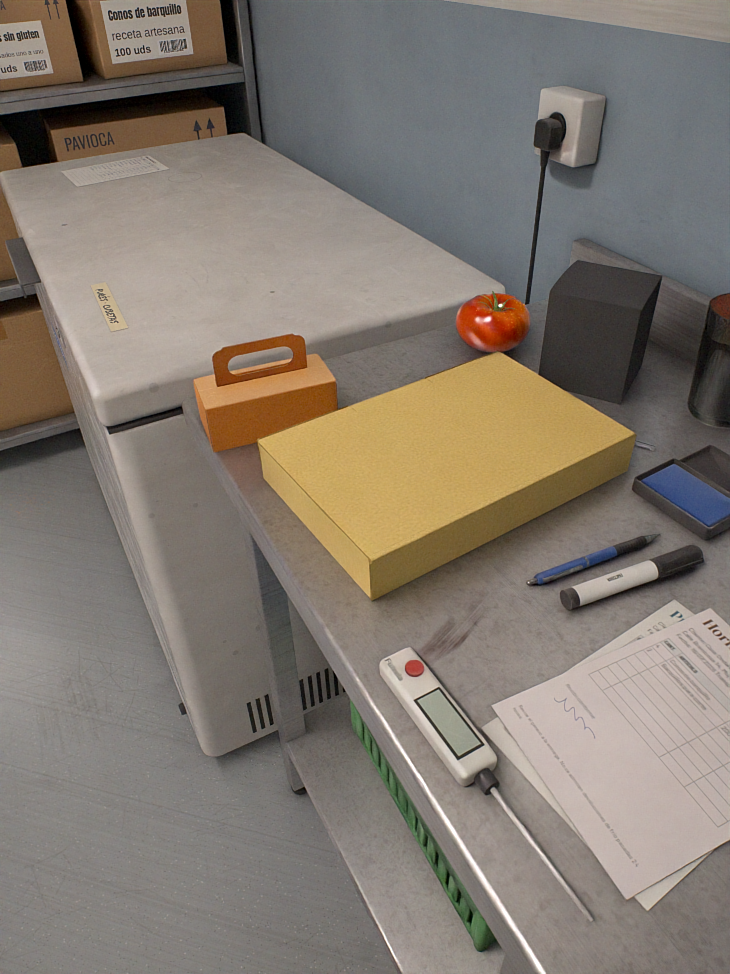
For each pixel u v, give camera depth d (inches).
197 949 46.75
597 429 27.97
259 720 55.56
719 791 18.39
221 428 30.08
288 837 52.41
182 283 44.56
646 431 31.05
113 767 57.05
